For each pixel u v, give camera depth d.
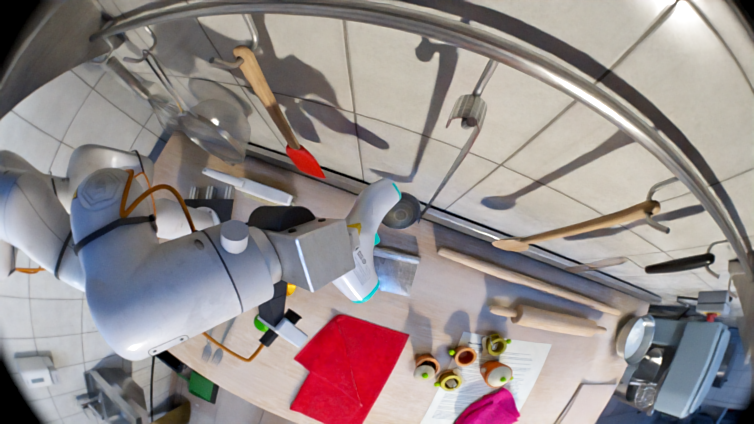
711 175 0.113
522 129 0.229
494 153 0.293
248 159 0.666
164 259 0.117
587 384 0.535
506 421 0.485
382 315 0.590
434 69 0.198
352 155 0.474
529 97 0.184
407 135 0.332
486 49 0.109
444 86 0.215
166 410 0.960
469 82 0.198
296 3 0.109
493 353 0.541
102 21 0.127
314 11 0.113
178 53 0.255
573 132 0.196
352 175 0.599
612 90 0.129
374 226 0.292
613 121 0.109
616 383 0.536
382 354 0.564
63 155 0.317
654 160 0.160
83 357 0.380
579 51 0.116
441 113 0.259
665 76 0.084
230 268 0.143
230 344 0.544
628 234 0.318
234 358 0.535
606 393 0.516
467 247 0.639
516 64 0.110
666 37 0.059
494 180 0.361
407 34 0.167
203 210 0.589
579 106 0.163
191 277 0.122
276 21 0.179
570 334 0.589
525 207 0.407
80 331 0.409
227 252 0.146
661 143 0.099
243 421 1.120
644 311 0.607
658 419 1.019
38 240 0.074
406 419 0.519
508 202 0.417
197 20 0.179
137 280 0.097
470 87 0.204
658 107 0.111
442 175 0.417
